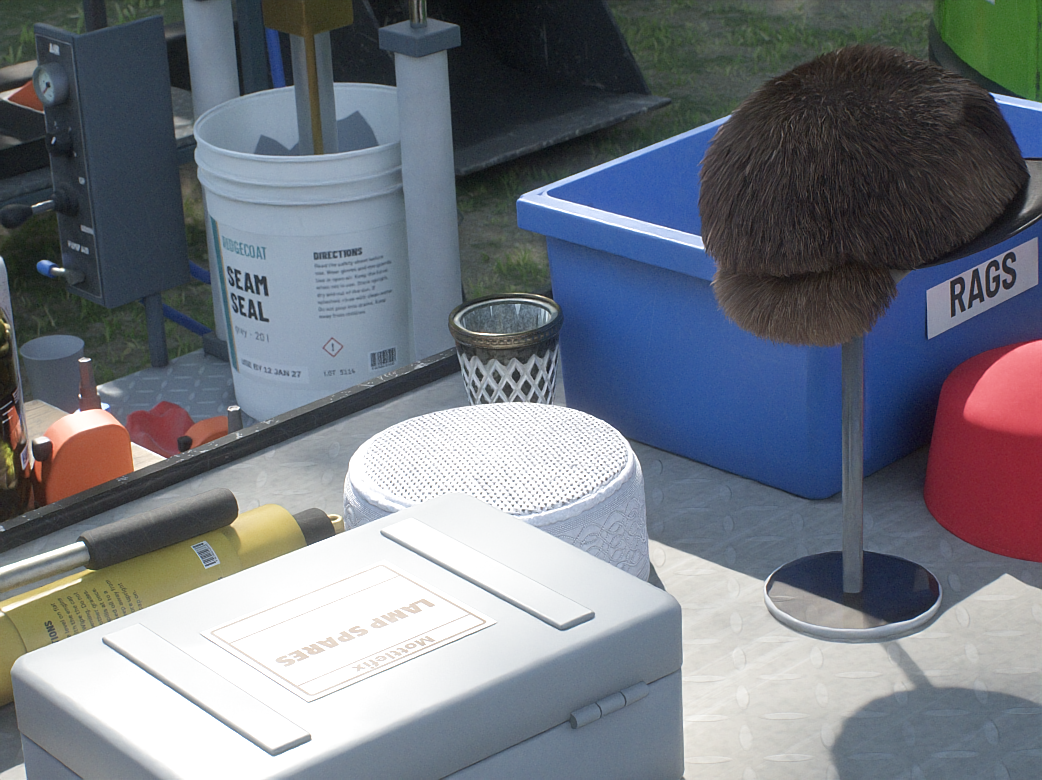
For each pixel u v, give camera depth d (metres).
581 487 1.600
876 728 1.488
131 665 1.366
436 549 1.465
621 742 1.400
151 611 1.420
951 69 3.329
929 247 1.447
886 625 1.585
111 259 3.396
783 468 1.763
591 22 5.772
